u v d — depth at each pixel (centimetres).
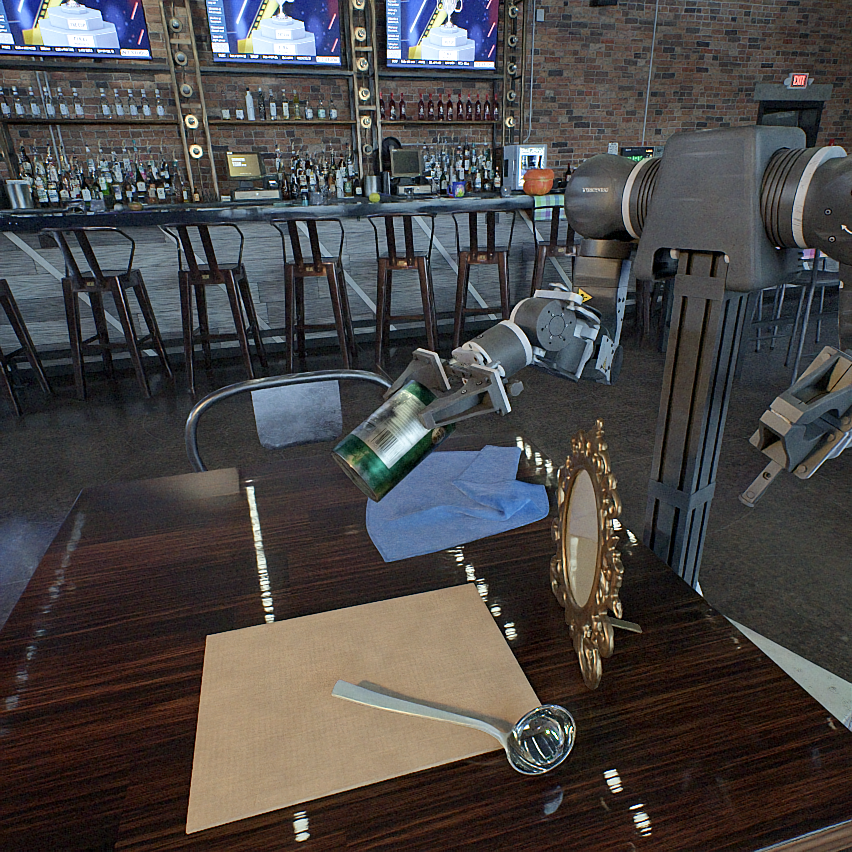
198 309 402.1
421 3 649.6
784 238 61.6
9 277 391.9
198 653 60.6
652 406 331.9
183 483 95.8
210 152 637.9
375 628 62.7
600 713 52.4
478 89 737.0
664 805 44.7
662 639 60.6
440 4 656.0
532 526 80.9
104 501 91.0
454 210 448.7
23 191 563.8
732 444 282.4
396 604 66.2
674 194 66.9
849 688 89.9
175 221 390.5
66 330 413.3
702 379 72.9
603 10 753.5
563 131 791.0
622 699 53.8
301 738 50.5
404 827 43.7
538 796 45.6
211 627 64.2
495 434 110.6
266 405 132.8
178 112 616.3
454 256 486.4
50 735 52.1
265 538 80.1
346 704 53.7
